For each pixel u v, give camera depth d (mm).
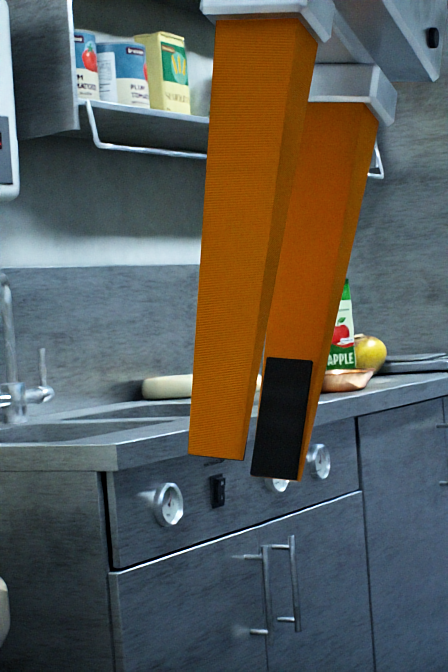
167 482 2118
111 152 3043
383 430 2791
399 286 3609
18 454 2073
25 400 2591
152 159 3180
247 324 326
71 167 2916
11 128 2409
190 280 3264
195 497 2183
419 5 378
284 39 330
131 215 3095
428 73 395
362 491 2701
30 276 2758
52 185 2857
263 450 365
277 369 368
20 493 2075
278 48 330
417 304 3585
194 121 2835
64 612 2042
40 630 2068
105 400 2948
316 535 2520
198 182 3345
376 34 373
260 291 325
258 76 331
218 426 326
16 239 2748
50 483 2043
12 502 2084
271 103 329
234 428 324
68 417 2642
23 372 2722
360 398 2664
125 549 2014
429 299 3566
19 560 2082
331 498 2716
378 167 3624
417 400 2897
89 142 2976
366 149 385
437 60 398
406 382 2944
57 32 2500
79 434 2487
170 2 3246
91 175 2975
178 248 3252
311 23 331
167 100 2948
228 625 2243
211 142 334
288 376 367
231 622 2251
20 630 2089
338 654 2568
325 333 369
